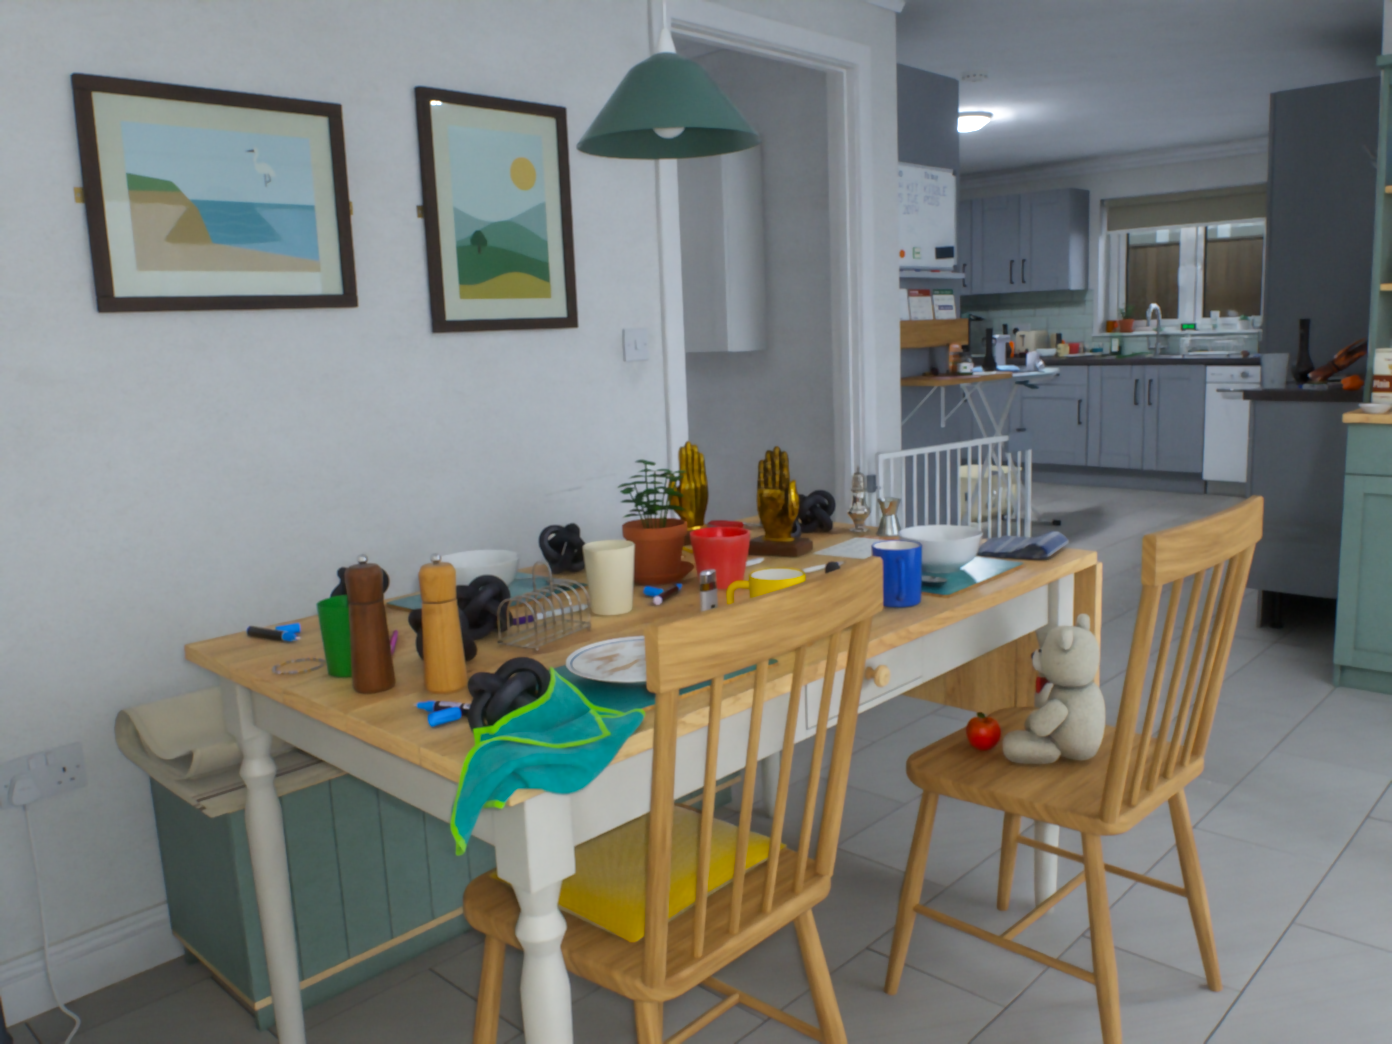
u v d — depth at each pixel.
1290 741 3.044
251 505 2.220
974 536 1.993
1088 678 1.809
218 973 1.993
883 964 2.066
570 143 2.728
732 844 1.521
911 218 4.002
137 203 1.999
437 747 1.226
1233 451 7.021
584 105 2.749
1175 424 7.267
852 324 3.689
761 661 1.239
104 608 2.030
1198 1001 1.905
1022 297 8.495
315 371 2.294
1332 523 3.919
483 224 2.552
